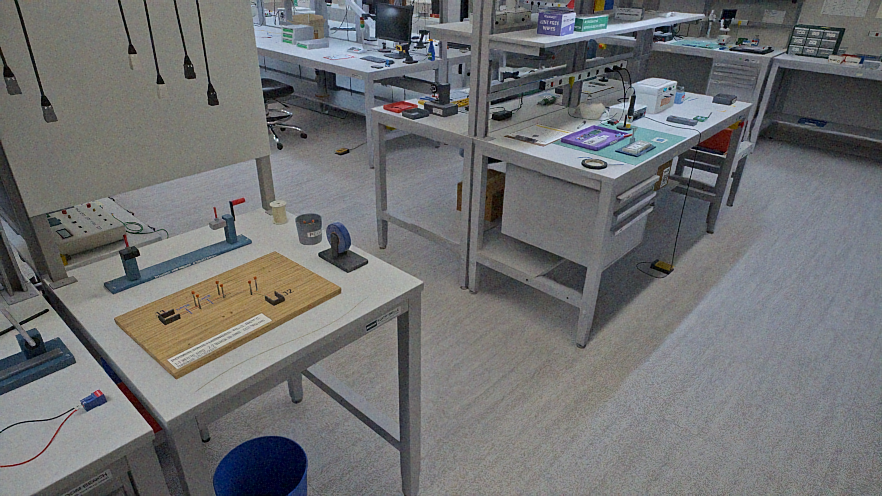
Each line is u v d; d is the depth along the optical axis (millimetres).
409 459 1858
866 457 2192
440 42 5026
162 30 1493
